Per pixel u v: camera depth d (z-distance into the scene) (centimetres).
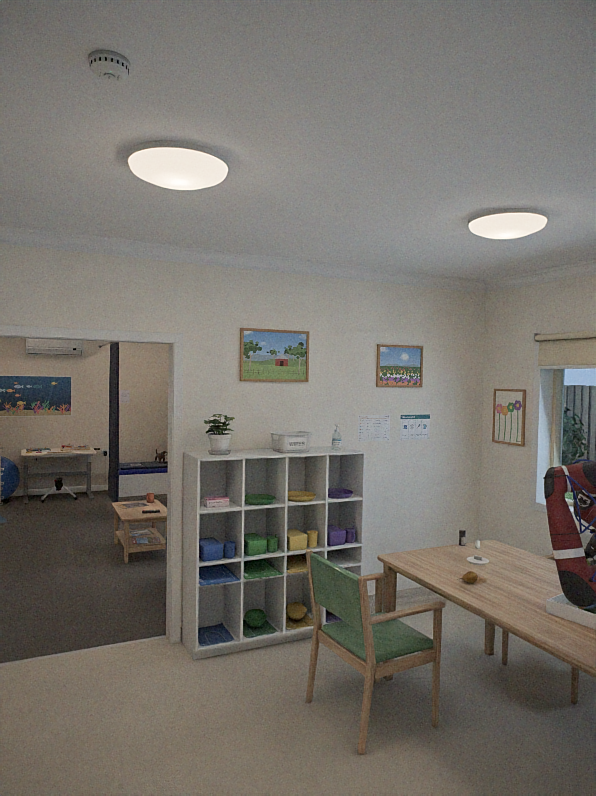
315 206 292.0
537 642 245.8
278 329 427.3
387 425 471.2
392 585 353.6
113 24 143.3
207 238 363.7
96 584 511.6
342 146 216.0
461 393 502.7
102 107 187.9
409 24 141.2
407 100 179.6
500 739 300.1
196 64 161.0
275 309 425.6
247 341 416.0
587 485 221.3
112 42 151.0
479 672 368.7
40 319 359.1
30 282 355.9
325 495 409.0
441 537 499.8
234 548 385.7
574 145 211.4
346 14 137.7
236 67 162.2
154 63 160.8
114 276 376.7
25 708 320.4
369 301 459.5
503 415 489.3
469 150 217.7
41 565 559.7
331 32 145.0
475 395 509.5
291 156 226.6
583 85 168.7
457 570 332.4
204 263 400.9
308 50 153.1
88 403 913.9
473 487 512.7
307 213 304.7
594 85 168.6
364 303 457.6
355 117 191.9
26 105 187.4
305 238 359.2
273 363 425.3
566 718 319.9
